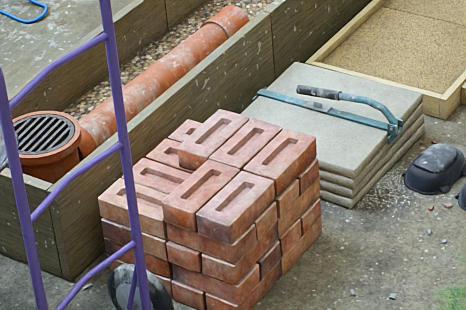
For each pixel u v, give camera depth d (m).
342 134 4.026
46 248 3.766
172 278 3.665
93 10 5.065
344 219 3.925
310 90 4.108
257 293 3.634
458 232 3.838
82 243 3.777
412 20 4.730
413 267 3.728
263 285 3.651
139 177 3.714
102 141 4.031
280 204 3.600
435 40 4.608
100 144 4.026
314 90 4.101
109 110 4.081
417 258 3.758
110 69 3.057
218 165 3.617
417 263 3.740
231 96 4.257
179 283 3.641
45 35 4.937
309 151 3.678
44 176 3.817
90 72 4.314
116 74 3.064
